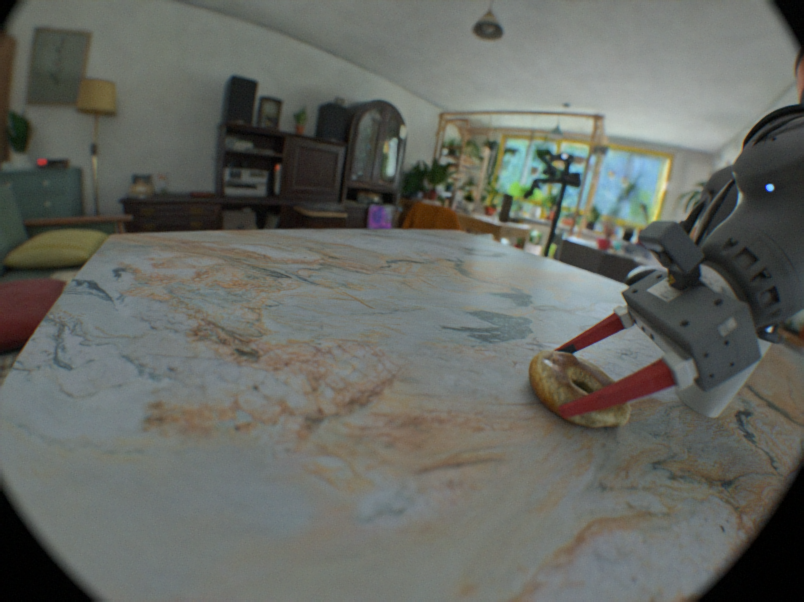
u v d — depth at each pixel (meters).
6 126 0.891
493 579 0.080
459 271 0.593
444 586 0.078
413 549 0.095
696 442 0.149
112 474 0.084
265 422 0.156
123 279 0.275
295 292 0.356
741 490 0.090
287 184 2.562
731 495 0.090
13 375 0.095
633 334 0.382
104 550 0.050
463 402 0.208
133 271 0.302
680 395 0.214
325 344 0.258
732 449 0.130
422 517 0.113
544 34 1.677
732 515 0.076
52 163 1.171
